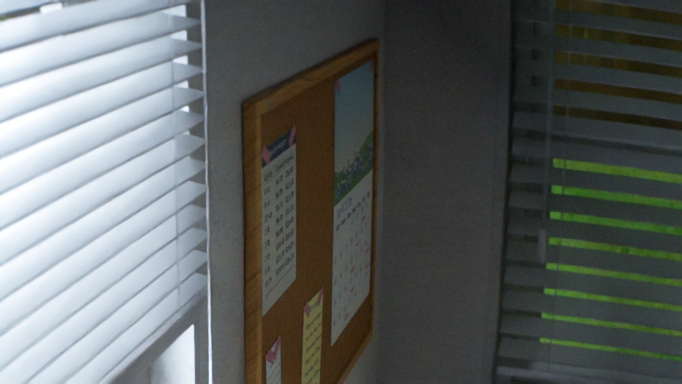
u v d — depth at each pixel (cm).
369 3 175.7
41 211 83.9
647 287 187.6
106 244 92.2
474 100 187.4
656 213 181.5
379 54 186.2
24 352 78.9
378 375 214.8
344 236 169.9
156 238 101.4
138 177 94.2
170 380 121.1
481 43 182.9
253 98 124.4
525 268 196.6
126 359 97.9
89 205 86.4
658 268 184.4
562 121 182.7
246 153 124.8
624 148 184.8
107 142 86.7
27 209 77.3
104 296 94.3
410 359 211.0
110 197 88.7
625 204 184.5
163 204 102.9
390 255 204.7
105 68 89.0
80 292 88.7
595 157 181.3
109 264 94.5
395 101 193.2
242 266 130.0
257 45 125.5
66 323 88.7
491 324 201.9
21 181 75.3
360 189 176.7
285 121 134.8
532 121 184.1
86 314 90.7
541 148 185.4
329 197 159.2
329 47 154.9
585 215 184.8
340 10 158.6
